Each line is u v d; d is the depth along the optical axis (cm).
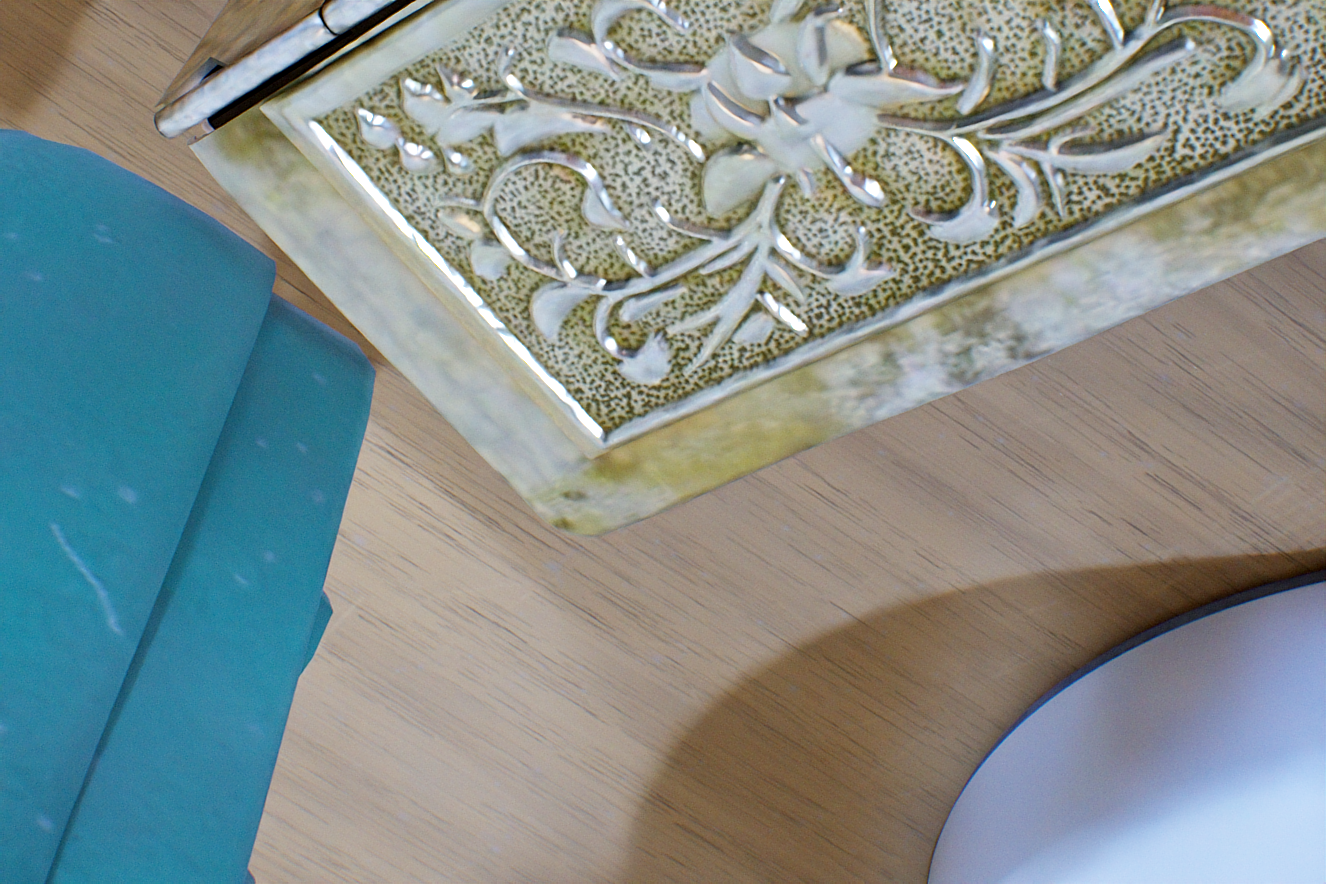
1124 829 14.7
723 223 12.3
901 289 12.3
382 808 19.7
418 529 17.2
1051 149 11.4
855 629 16.7
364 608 18.0
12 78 15.4
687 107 11.9
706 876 19.1
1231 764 14.3
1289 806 14.0
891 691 17.1
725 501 16.2
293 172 12.8
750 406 13.1
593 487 13.8
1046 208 11.7
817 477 15.9
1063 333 12.3
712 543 16.5
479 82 12.1
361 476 17.0
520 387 13.5
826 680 17.2
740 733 17.8
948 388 12.7
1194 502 15.2
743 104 11.7
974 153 11.6
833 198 12.0
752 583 16.7
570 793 18.9
